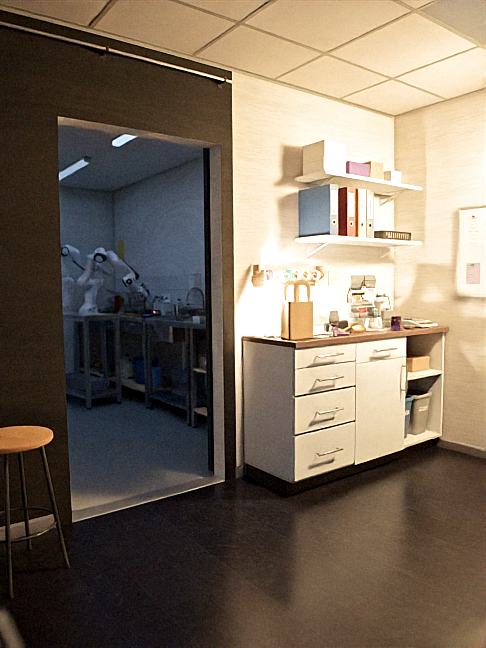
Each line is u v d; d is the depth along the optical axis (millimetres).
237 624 1826
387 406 3361
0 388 2406
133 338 6663
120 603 1953
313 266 3562
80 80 2543
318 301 3609
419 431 3777
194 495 2993
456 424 3711
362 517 2677
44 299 2506
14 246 2409
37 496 2534
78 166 5228
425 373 3653
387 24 2540
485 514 2672
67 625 1817
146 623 1833
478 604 1907
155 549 2370
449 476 3224
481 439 3559
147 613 1892
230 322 3174
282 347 2929
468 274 3565
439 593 1987
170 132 2858
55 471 2582
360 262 3847
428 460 3528
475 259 3517
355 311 3180
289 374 2893
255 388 3153
